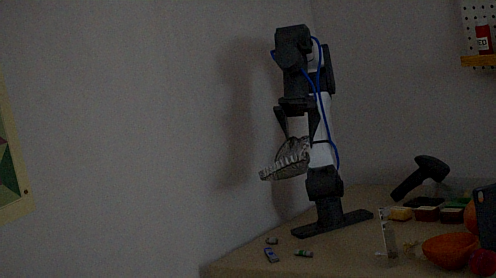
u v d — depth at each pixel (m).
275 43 3.087
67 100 2.886
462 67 3.307
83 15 2.922
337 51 3.533
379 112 3.506
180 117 3.159
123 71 3.015
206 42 3.229
